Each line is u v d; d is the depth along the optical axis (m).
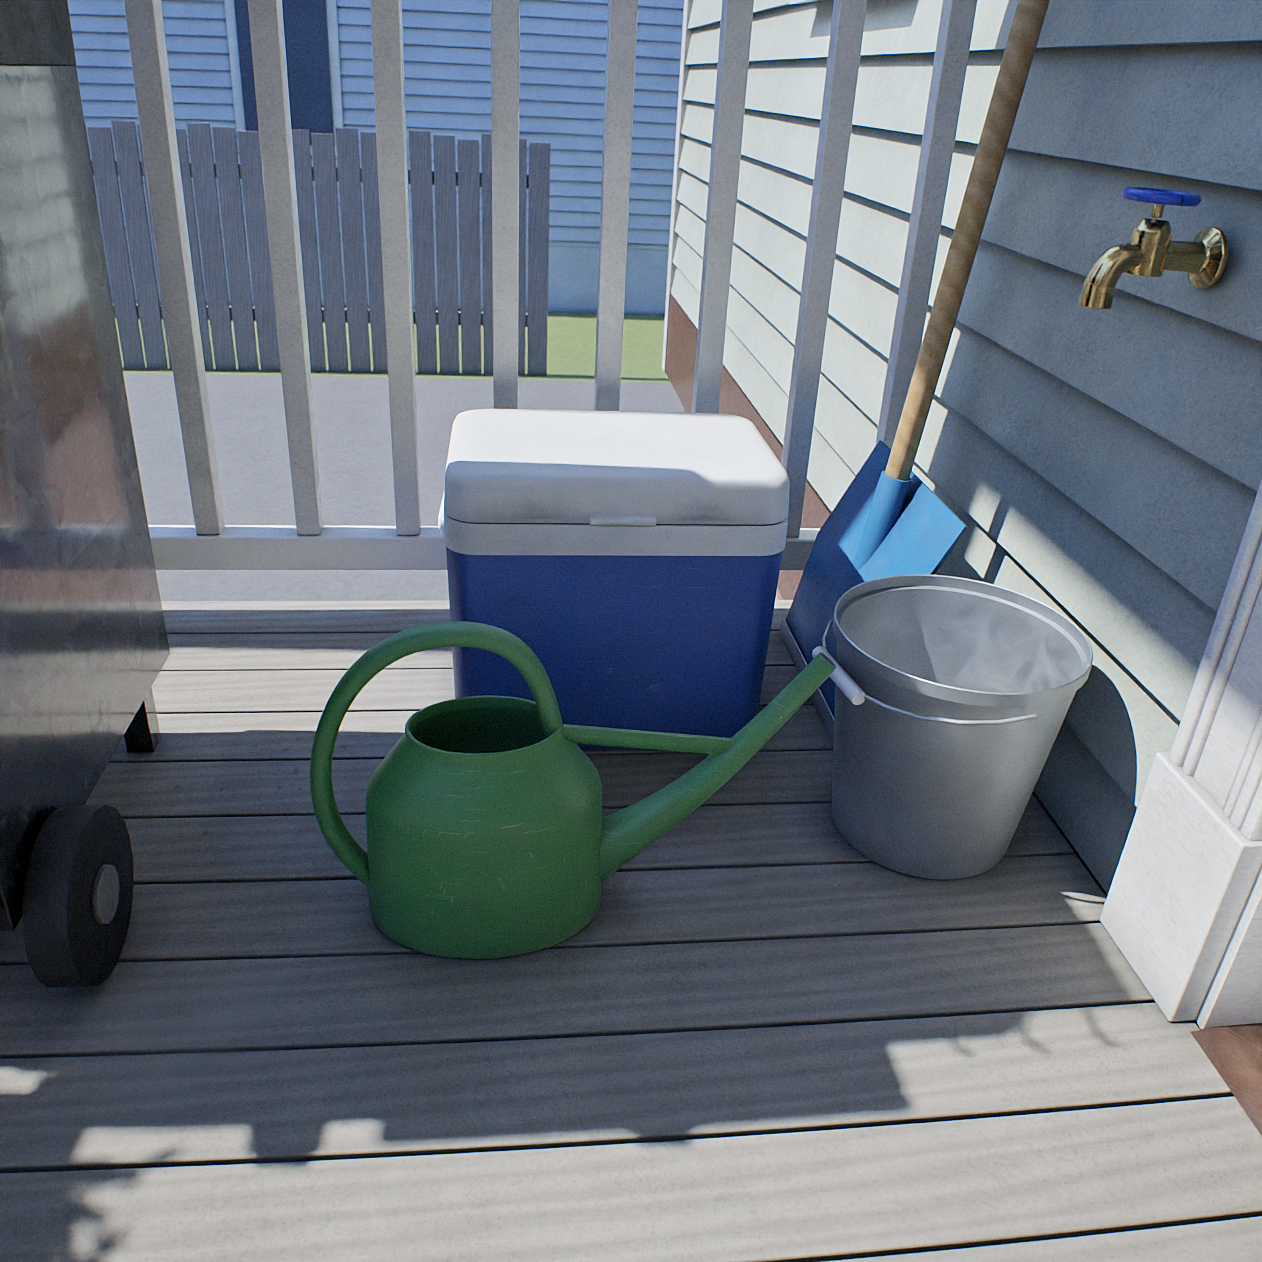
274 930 0.953
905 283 1.366
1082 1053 0.873
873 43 1.725
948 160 1.291
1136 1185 0.765
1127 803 1.045
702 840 1.100
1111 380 1.051
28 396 0.827
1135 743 1.019
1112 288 0.881
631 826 0.963
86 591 0.945
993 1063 0.861
